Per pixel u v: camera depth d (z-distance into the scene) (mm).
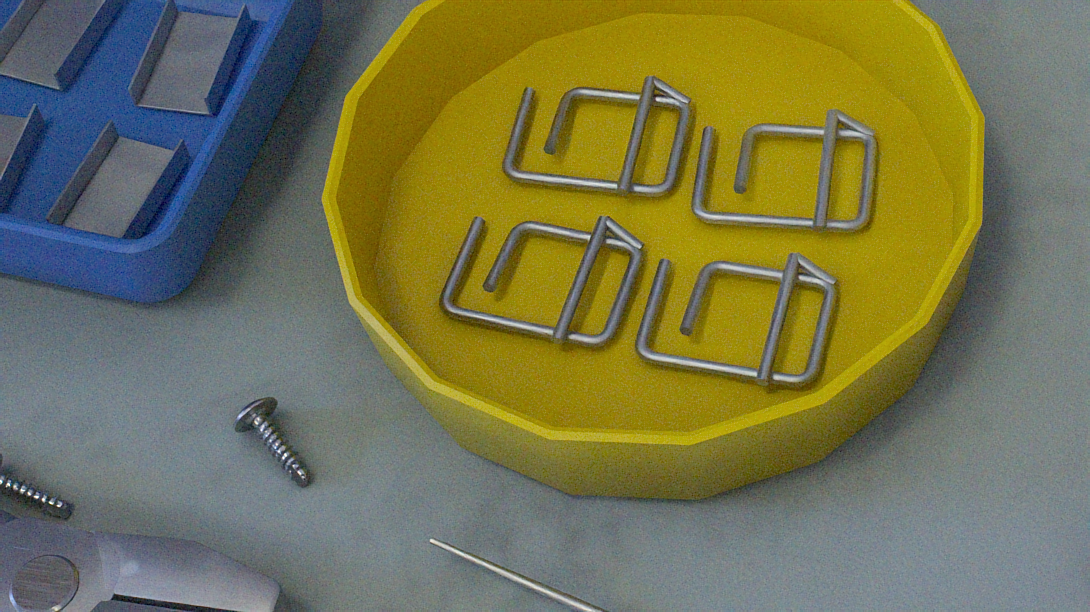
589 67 502
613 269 470
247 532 439
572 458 425
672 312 463
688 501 441
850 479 443
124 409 456
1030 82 500
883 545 435
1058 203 481
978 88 500
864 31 492
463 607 429
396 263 472
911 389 455
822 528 437
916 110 490
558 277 469
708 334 460
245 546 437
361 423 453
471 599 430
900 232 474
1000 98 498
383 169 479
